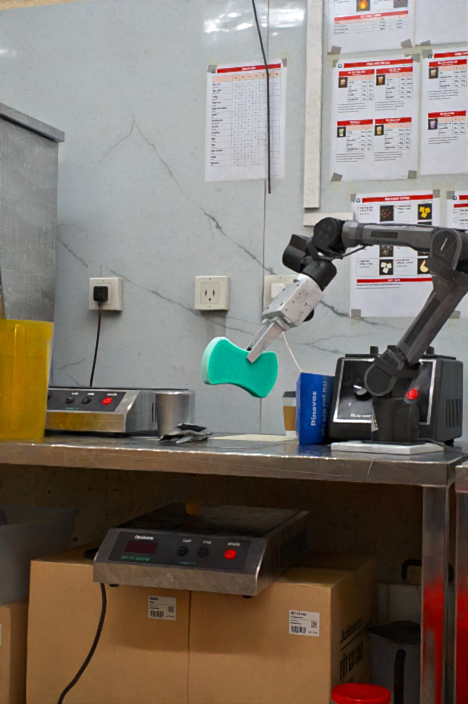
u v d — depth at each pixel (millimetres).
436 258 1937
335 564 2234
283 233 2636
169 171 2748
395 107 2549
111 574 2003
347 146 2586
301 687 1994
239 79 2689
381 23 2568
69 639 2169
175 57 2754
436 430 2111
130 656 2124
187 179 2730
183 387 2713
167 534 2036
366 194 2566
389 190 2548
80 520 2804
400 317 2528
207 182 2710
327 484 2579
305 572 2133
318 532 2582
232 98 2694
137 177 2779
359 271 2565
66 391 2416
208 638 2063
